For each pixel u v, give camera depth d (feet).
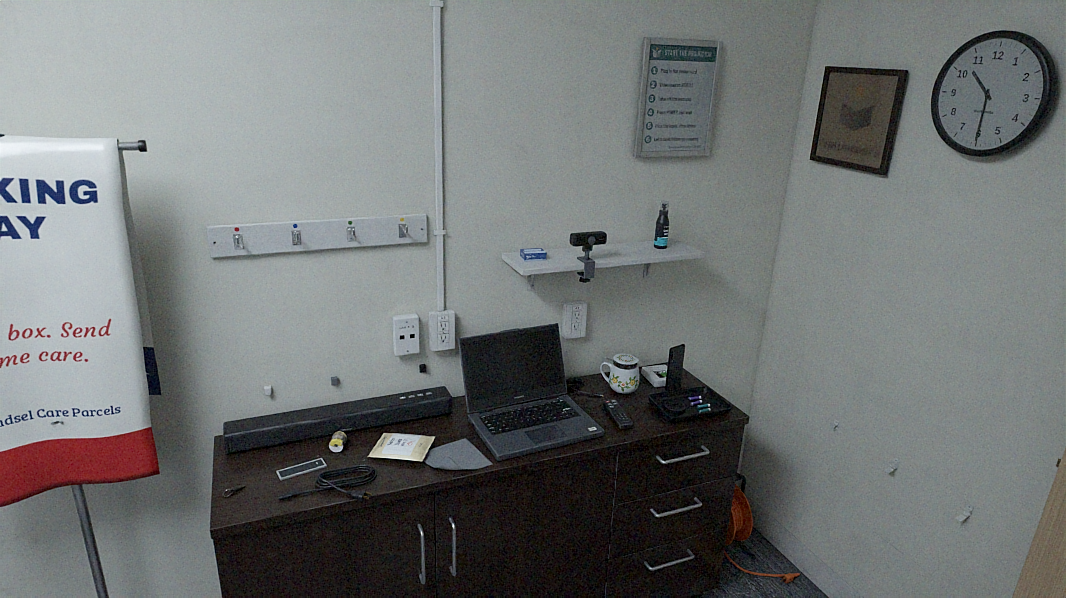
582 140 6.582
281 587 5.341
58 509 5.812
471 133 6.129
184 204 5.408
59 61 4.790
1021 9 5.273
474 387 6.455
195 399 5.957
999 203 5.584
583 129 6.547
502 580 6.233
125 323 4.974
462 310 6.688
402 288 6.366
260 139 5.466
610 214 6.984
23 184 4.439
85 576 6.099
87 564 6.070
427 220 6.240
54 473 5.154
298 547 5.281
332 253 6.000
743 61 6.995
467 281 6.604
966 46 5.529
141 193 5.264
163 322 5.641
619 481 6.394
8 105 4.760
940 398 6.261
